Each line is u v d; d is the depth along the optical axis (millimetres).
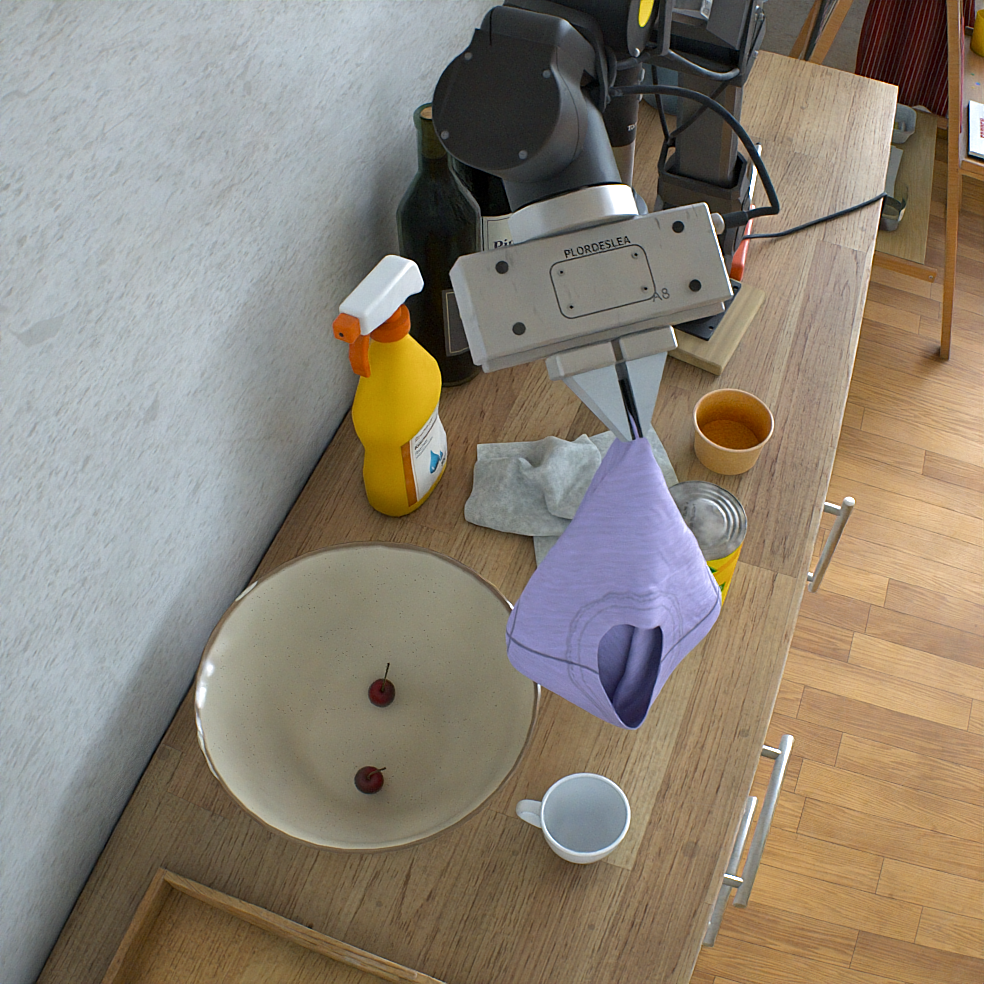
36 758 657
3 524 569
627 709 665
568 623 606
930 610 1819
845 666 1759
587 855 716
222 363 774
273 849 774
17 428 560
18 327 536
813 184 1247
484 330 492
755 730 830
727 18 667
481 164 443
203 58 621
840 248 1175
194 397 748
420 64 948
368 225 955
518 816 791
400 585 838
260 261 783
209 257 710
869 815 1594
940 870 1529
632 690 652
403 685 851
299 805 760
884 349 2203
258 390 844
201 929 726
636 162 1268
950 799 1601
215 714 756
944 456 2028
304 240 842
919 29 2223
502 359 506
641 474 530
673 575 582
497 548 938
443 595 829
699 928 733
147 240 632
